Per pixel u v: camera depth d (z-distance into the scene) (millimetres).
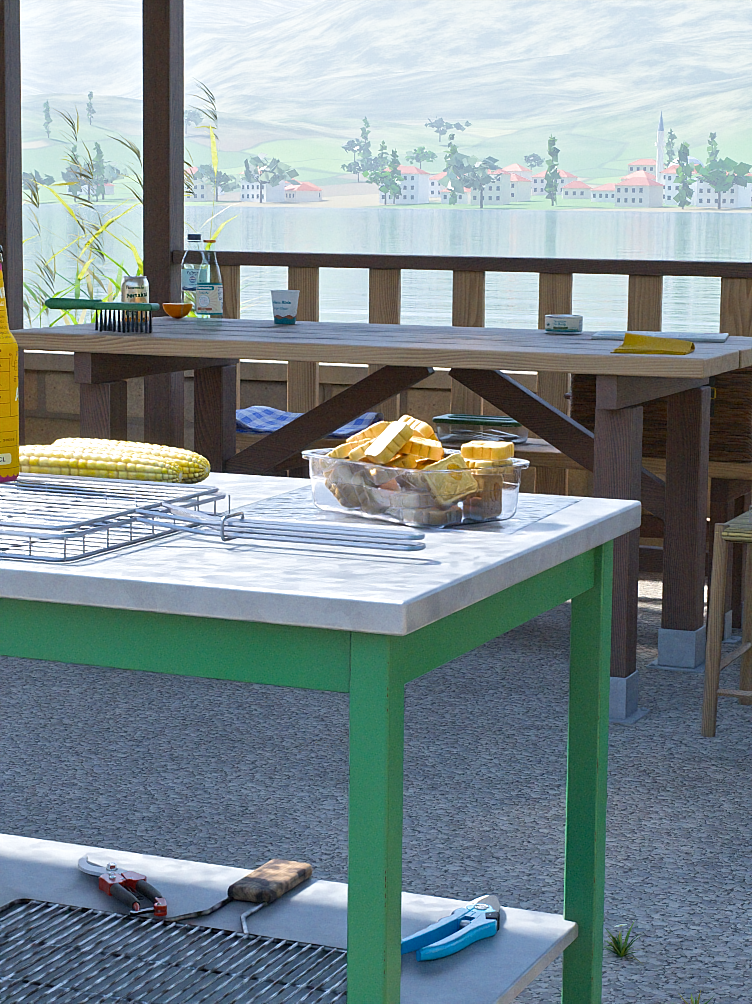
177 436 6355
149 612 1785
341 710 4485
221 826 3644
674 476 4873
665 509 4891
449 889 3323
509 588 1973
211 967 2117
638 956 3036
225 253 6182
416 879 3370
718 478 5183
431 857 3484
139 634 1792
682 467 4863
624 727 4366
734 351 4431
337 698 4593
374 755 1709
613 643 4407
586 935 2261
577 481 6282
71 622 1816
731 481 5201
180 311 5369
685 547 4883
